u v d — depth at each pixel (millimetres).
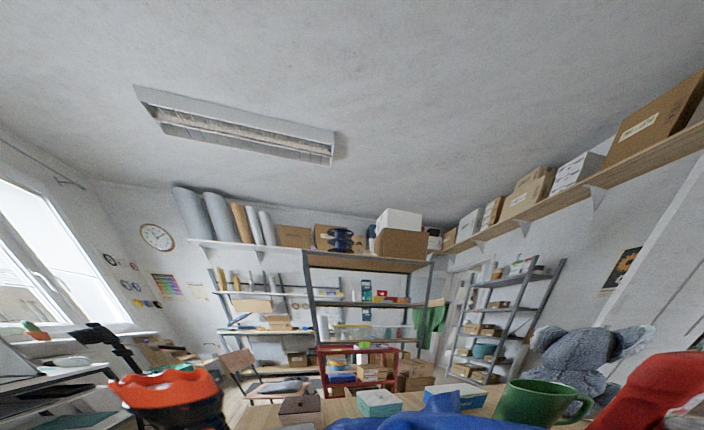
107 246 2184
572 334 338
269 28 997
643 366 180
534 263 1885
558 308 2087
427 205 2518
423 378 1808
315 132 1527
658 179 1402
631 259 1577
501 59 1106
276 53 1091
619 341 310
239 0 910
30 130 1559
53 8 940
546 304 2183
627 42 1033
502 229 2352
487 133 1543
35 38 1042
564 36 1014
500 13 941
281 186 2186
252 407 397
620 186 1564
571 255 1913
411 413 179
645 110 1240
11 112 1423
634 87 1231
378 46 1059
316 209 2637
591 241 1769
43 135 1601
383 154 1749
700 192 848
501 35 1013
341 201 2452
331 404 415
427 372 1819
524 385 318
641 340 288
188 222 2292
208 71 1174
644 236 1500
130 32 1017
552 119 1431
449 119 1439
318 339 1724
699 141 1187
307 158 1755
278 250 2683
